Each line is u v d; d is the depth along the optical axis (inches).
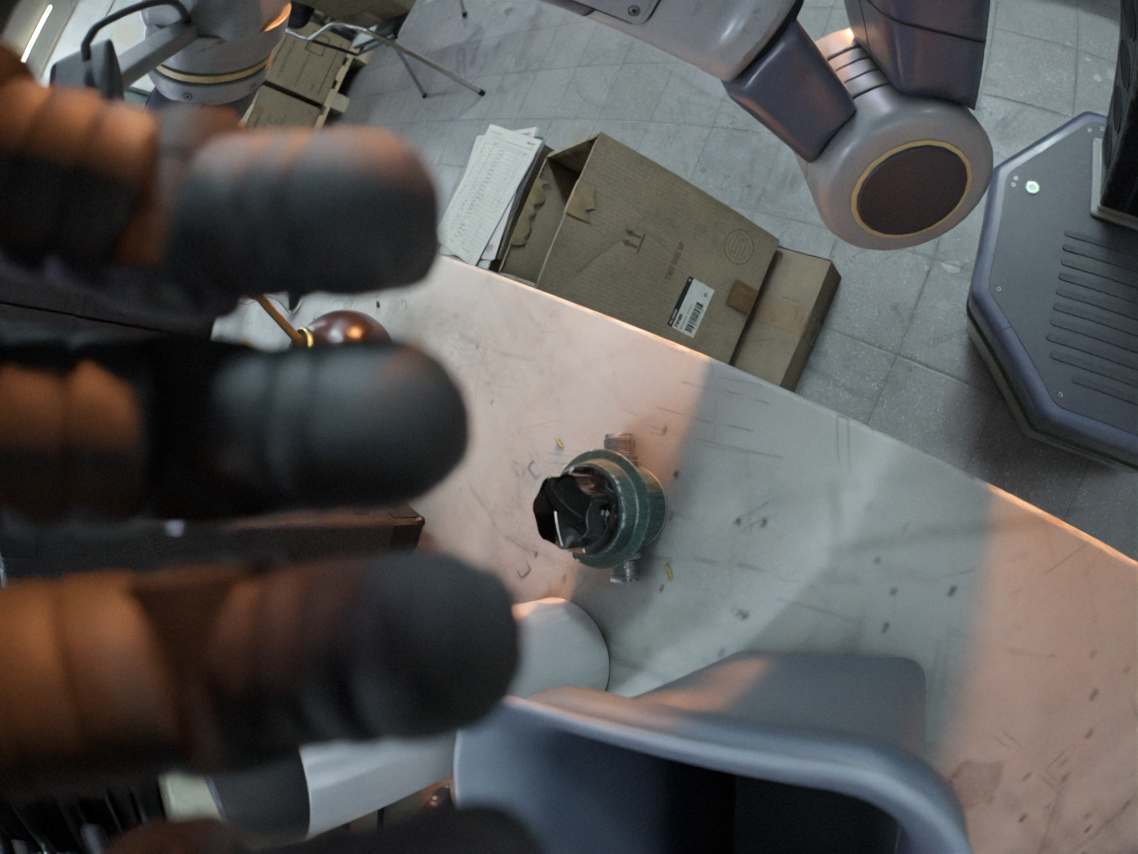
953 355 32.15
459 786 4.98
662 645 9.75
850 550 7.84
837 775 2.75
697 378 9.93
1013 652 5.99
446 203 72.36
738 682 6.55
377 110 95.18
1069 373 20.33
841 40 7.88
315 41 64.27
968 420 31.19
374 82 99.72
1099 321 19.27
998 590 6.31
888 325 35.26
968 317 26.95
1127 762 4.22
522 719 4.71
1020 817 5.19
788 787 7.63
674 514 9.93
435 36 85.04
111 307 30.67
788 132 7.68
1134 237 17.76
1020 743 5.58
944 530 6.95
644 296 34.01
